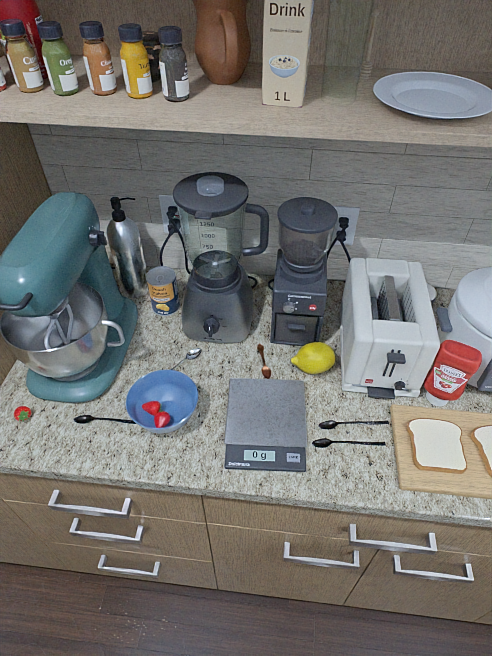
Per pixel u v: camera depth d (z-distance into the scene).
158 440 0.959
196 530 1.107
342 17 0.844
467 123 0.720
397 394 1.028
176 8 0.863
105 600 1.559
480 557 1.028
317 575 1.260
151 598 1.564
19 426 0.981
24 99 0.780
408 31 0.848
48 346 0.936
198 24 0.764
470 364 0.898
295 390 1.024
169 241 1.277
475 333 0.955
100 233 0.942
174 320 1.199
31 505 1.109
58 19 0.898
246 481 0.898
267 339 1.155
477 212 1.108
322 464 0.923
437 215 1.126
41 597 1.565
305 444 0.933
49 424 0.984
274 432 0.951
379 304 1.067
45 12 0.892
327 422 0.987
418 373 0.966
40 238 0.855
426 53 0.871
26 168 1.087
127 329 1.133
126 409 1.011
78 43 0.926
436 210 1.117
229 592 1.577
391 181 1.075
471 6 0.811
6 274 0.794
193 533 1.125
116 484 0.921
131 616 1.528
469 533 0.938
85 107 0.758
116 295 1.155
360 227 1.175
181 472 0.910
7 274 0.794
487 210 1.102
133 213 1.222
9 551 1.437
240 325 1.095
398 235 1.180
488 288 0.975
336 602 1.442
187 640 1.482
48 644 1.474
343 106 0.764
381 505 0.866
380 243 1.204
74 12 0.887
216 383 1.060
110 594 1.572
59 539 1.285
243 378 1.047
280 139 1.032
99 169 1.138
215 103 0.771
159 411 0.983
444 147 1.004
